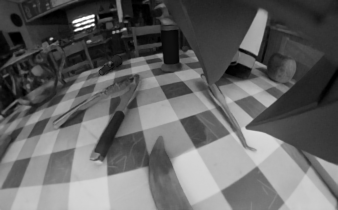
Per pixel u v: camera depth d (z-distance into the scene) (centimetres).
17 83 12.2
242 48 18.1
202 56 6.3
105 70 27.0
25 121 14.1
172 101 17.1
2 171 5.8
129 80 21.4
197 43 5.5
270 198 6.1
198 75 23.7
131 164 9.8
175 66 25.3
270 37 118.4
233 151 10.3
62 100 19.4
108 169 9.3
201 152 10.6
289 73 17.4
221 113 14.6
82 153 10.4
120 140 12.0
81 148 10.9
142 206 6.9
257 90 18.7
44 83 17.0
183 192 7.2
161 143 11.2
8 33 108.0
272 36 114.9
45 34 249.8
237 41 6.6
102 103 17.6
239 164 9.2
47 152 9.7
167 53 23.6
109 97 18.9
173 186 7.4
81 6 391.1
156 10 16.1
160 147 10.7
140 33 109.1
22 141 10.3
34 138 11.1
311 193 5.0
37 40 213.5
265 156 9.3
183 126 13.3
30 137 11.2
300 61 36.6
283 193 6.1
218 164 9.5
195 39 5.3
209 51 6.2
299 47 34.8
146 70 27.2
